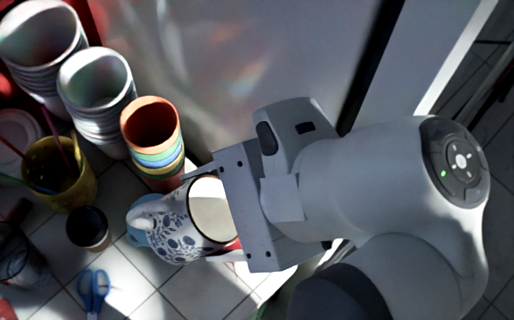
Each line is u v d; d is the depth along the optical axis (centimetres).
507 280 181.4
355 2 44.4
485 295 179.7
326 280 41.3
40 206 104.2
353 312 39.0
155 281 99.6
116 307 97.8
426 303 41.3
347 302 39.4
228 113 84.0
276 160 52.1
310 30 52.2
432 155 40.4
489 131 201.0
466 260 43.5
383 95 50.6
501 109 204.3
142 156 85.3
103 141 94.3
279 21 55.2
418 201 41.0
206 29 69.2
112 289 98.9
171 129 91.4
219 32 67.0
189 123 102.6
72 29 95.5
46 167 103.4
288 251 56.9
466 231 42.3
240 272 100.3
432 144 40.9
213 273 100.2
